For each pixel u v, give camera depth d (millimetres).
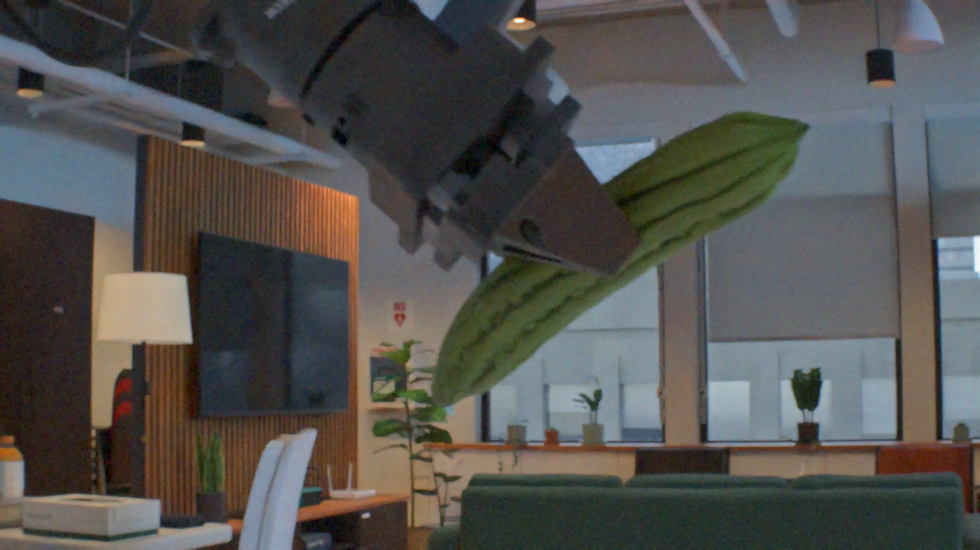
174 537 3185
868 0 7402
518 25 5022
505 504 4298
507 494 4302
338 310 6634
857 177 7411
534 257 400
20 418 5954
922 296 7157
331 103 421
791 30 6555
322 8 415
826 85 7461
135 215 5209
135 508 3115
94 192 7563
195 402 5499
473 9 434
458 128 388
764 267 7576
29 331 6115
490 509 4316
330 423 6700
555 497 4237
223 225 5754
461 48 403
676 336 7678
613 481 4241
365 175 8540
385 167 399
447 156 386
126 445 6789
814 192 7500
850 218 7408
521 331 450
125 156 7880
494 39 405
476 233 372
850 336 7347
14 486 3629
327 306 6517
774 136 379
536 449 7754
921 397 7111
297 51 418
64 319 6389
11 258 6002
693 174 390
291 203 6378
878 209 7351
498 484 4371
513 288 439
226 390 5559
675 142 400
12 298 6000
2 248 5939
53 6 7164
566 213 387
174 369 5330
